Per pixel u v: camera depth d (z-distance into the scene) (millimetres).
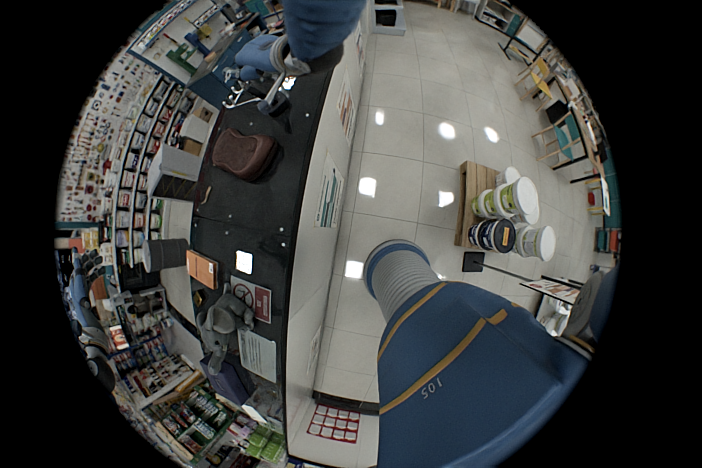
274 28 556
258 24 1138
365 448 820
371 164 1482
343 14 65
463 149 1295
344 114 986
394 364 363
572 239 846
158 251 1424
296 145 531
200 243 629
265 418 599
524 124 1049
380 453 126
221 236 597
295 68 183
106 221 869
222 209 596
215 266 574
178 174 1240
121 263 1179
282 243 537
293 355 758
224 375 522
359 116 1498
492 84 1118
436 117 1341
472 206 1138
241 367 602
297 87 536
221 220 597
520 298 1122
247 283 570
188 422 887
